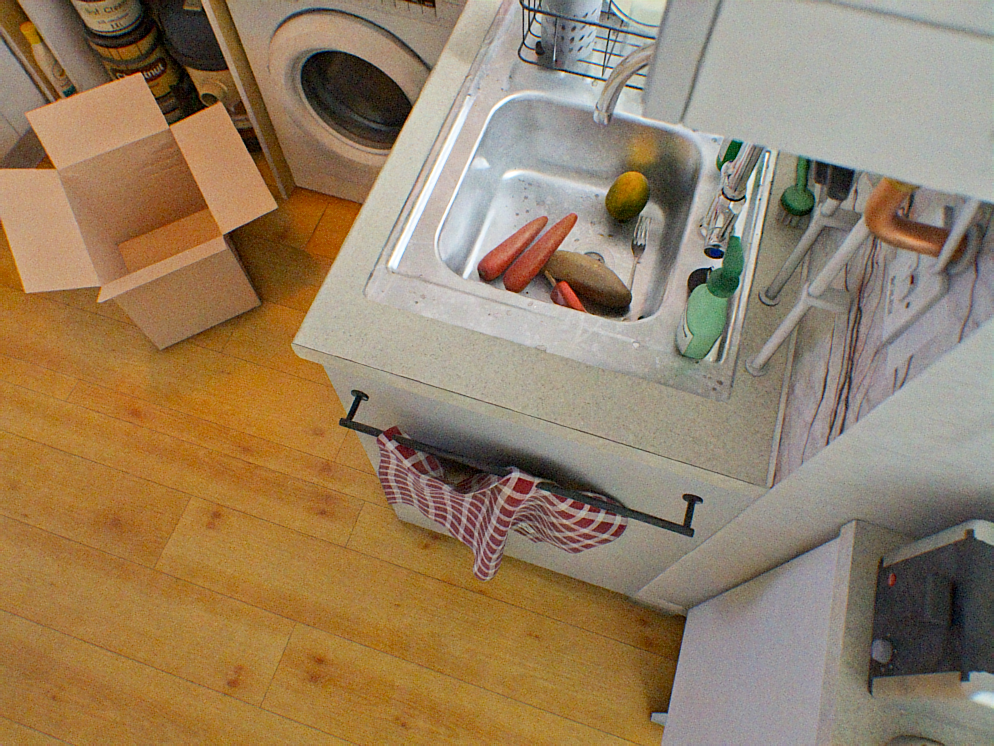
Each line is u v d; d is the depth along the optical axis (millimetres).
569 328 917
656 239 1172
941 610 619
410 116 1078
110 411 1841
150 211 2023
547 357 902
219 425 1827
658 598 1556
